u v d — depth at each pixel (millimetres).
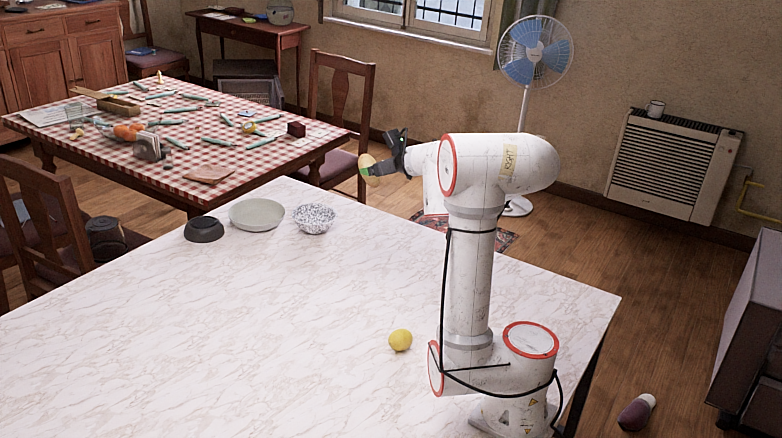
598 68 3716
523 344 1259
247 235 1993
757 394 2233
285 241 1976
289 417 1348
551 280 1877
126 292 1695
